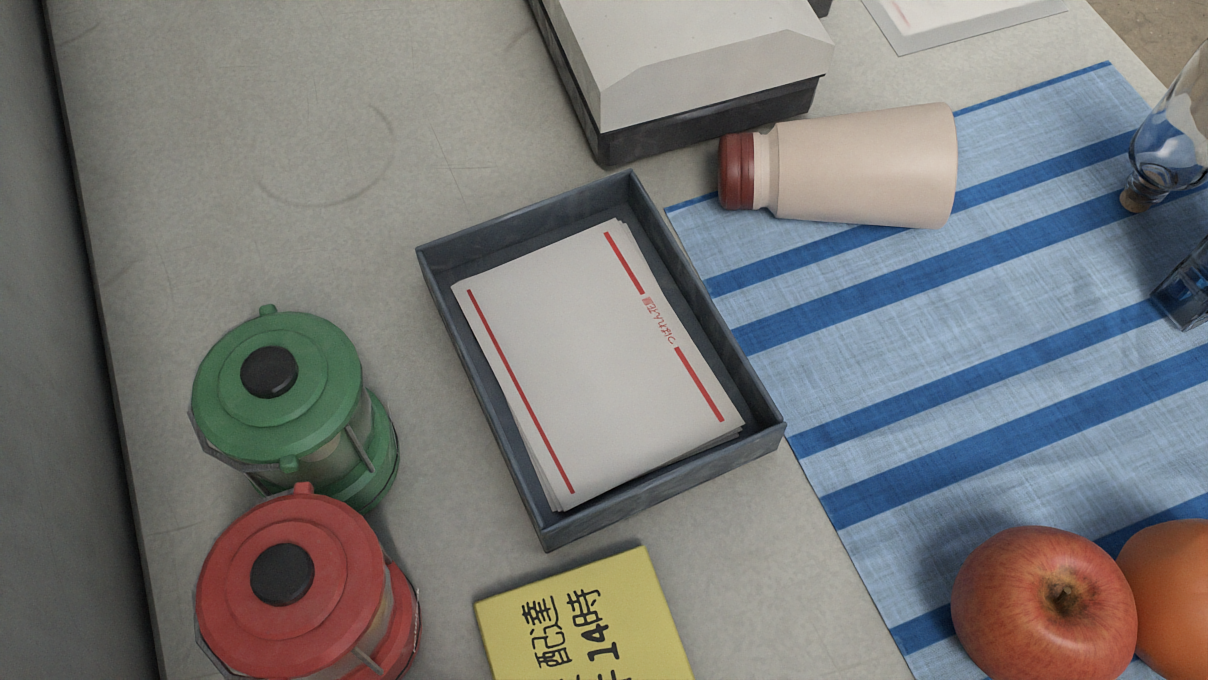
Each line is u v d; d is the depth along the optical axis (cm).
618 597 38.9
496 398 44.2
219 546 32.4
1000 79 54.2
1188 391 44.6
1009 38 55.7
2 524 31.5
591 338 45.3
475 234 46.1
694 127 49.6
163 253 48.4
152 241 48.7
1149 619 35.9
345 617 31.2
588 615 38.5
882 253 48.3
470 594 40.1
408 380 45.0
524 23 56.3
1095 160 51.2
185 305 46.9
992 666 35.8
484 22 56.3
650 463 42.2
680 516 41.8
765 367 45.2
